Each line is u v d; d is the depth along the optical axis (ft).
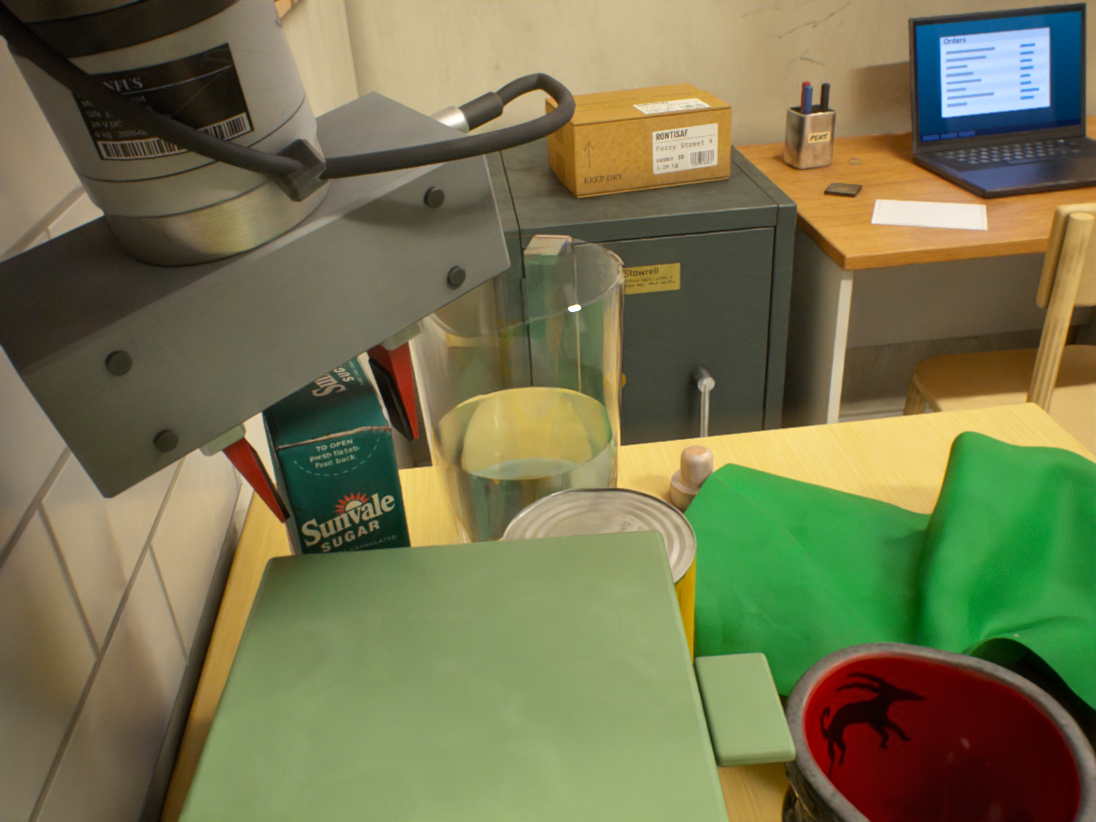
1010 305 6.684
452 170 0.907
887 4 5.788
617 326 1.416
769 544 1.494
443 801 0.759
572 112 0.895
